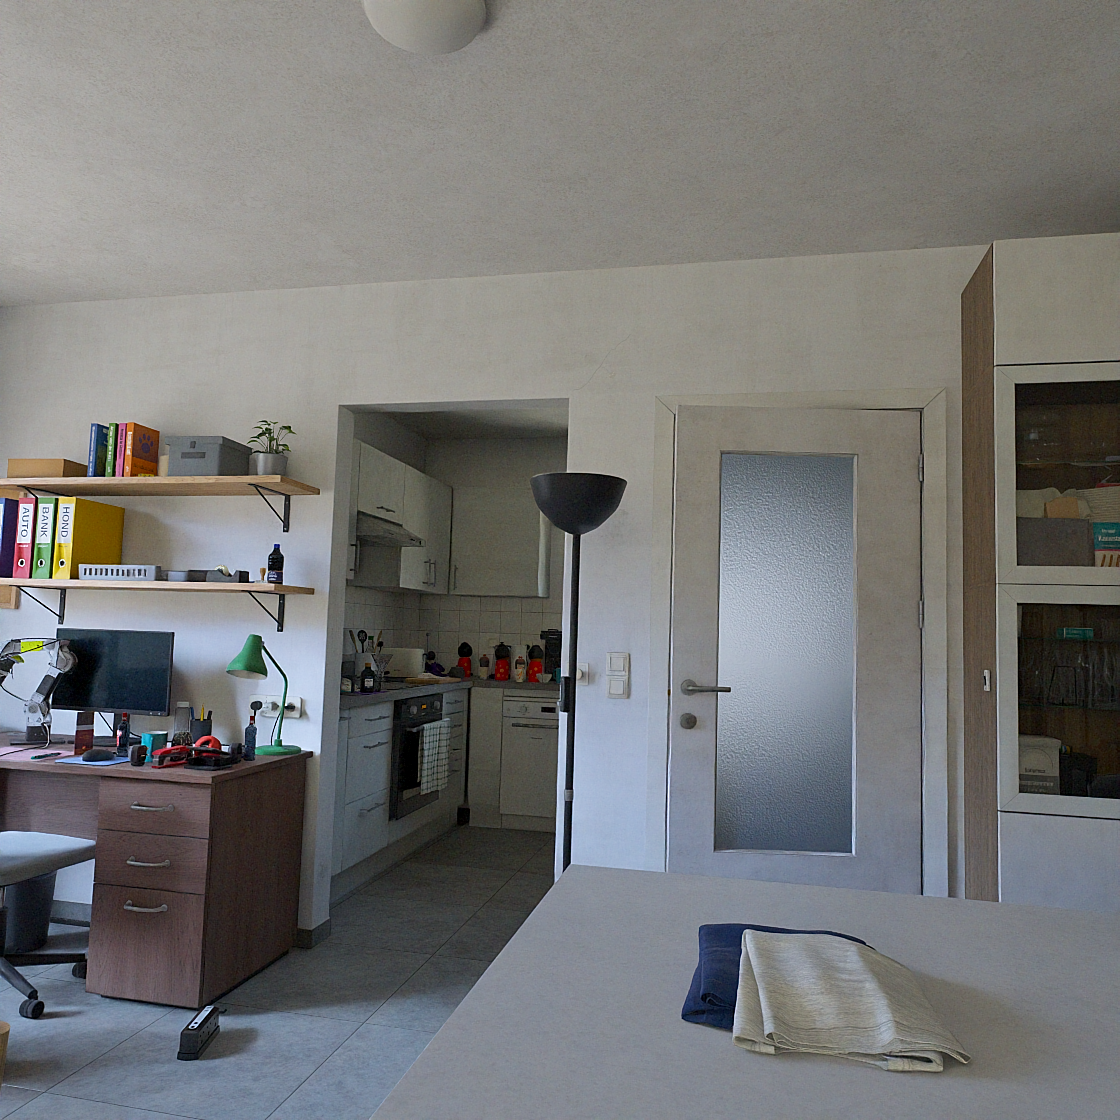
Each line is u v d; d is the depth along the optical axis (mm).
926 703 2903
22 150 2591
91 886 3553
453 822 5456
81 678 3438
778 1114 642
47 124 2450
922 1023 760
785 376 3111
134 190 2810
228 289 3617
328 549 3447
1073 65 2066
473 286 3406
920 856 2878
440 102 2290
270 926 3102
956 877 2852
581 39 2030
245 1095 2270
